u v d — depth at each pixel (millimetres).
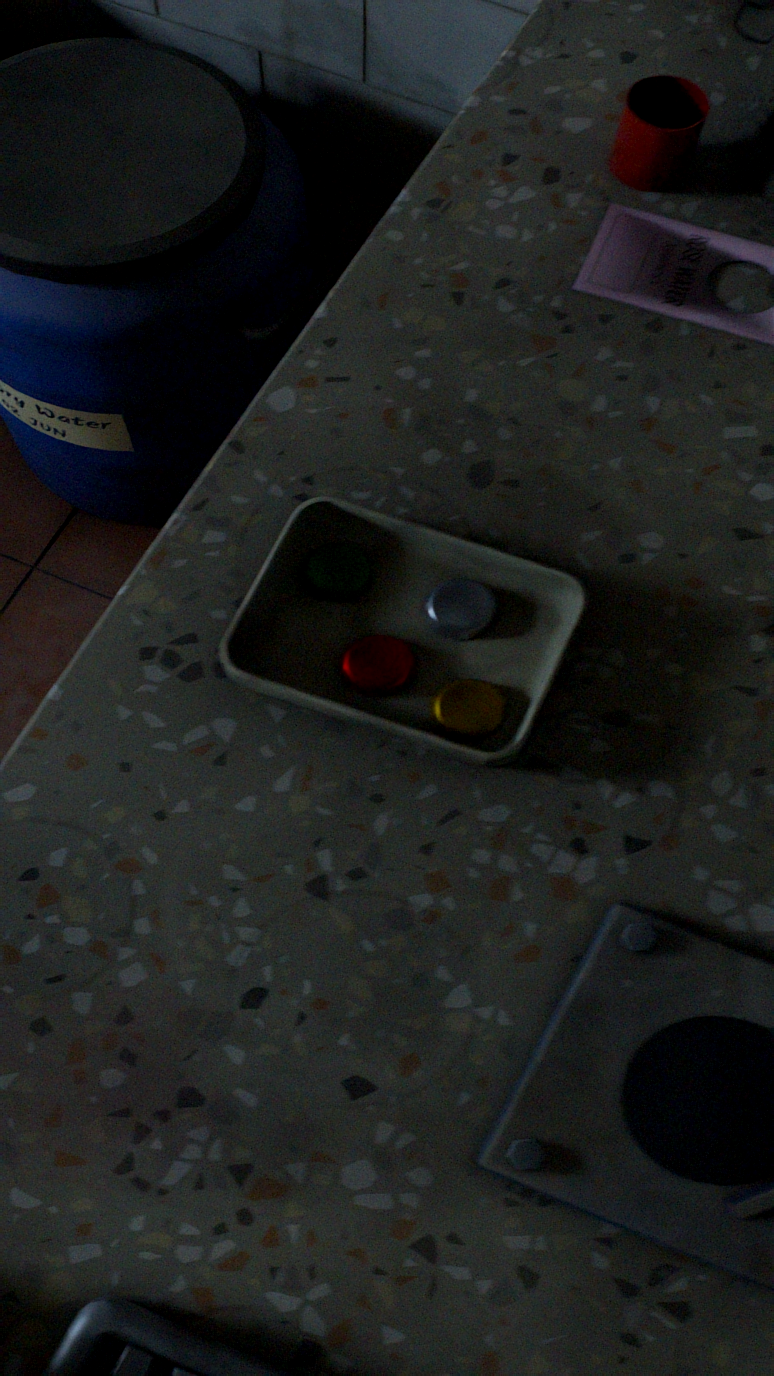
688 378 675
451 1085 563
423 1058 567
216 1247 541
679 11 755
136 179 1147
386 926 584
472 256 697
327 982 576
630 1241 544
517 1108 551
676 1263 542
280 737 611
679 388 673
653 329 684
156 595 632
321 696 613
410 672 613
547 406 668
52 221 1131
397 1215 546
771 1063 557
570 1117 550
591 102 732
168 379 1260
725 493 655
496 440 662
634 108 696
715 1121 549
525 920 586
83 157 1154
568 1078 555
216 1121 557
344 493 651
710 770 609
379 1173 551
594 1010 564
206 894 587
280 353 1341
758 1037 560
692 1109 550
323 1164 552
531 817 601
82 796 600
